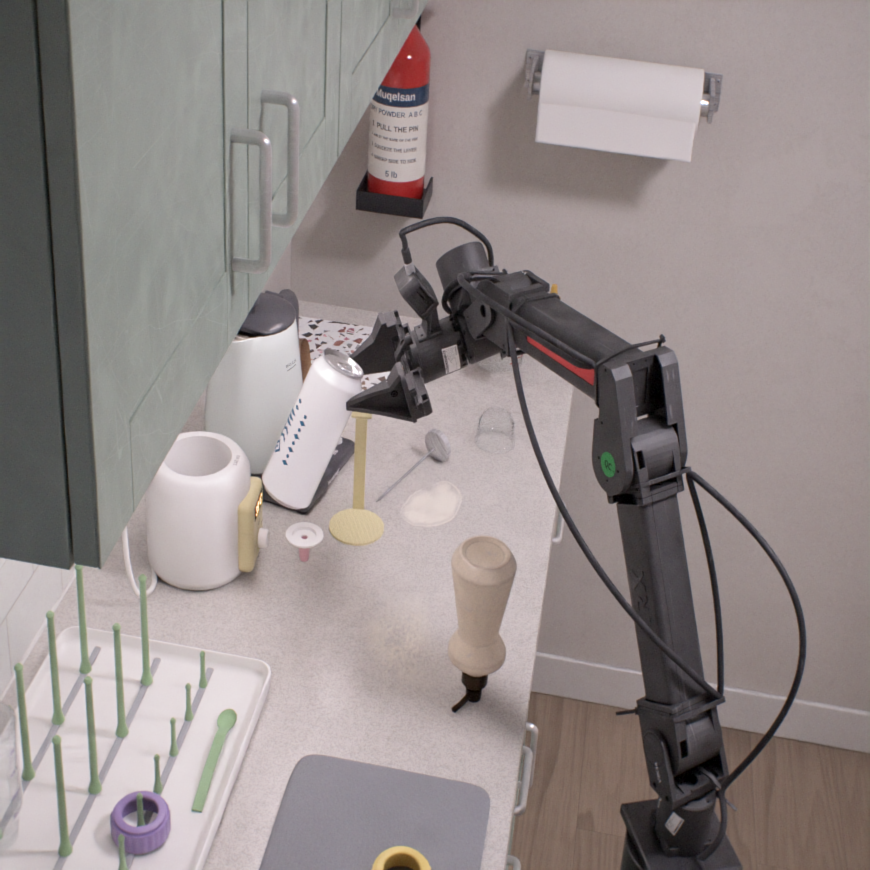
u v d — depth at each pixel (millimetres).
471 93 2568
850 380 2668
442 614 1745
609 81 2395
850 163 2498
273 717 1578
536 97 2550
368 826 1446
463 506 1939
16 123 796
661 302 2671
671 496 1442
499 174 2623
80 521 907
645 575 1439
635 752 2961
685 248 2618
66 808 1442
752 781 2914
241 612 1723
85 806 1440
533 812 2804
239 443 1906
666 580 1438
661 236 2617
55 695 1519
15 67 782
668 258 2632
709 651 2980
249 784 1493
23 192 813
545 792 2851
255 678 1620
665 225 2606
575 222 2635
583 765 2920
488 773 1529
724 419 2749
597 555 2930
